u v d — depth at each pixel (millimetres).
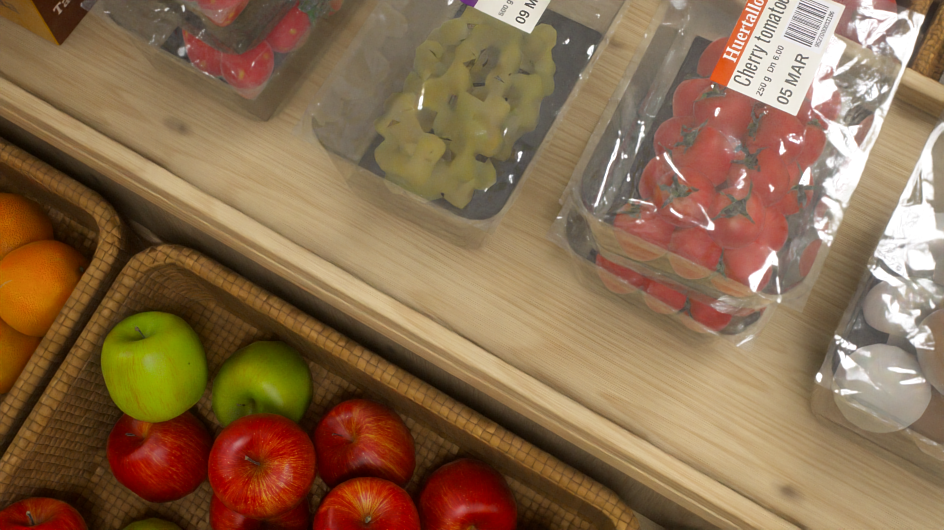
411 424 900
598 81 710
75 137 672
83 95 704
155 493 855
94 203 850
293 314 819
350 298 640
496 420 873
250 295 825
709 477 601
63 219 963
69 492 902
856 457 624
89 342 831
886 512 613
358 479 781
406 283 660
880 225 675
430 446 895
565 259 666
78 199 851
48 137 703
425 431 898
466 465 839
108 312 835
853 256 668
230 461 770
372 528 763
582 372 641
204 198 657
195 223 687
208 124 697
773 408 634
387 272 662
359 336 882
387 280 661
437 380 866
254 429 774
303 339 850
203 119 699
